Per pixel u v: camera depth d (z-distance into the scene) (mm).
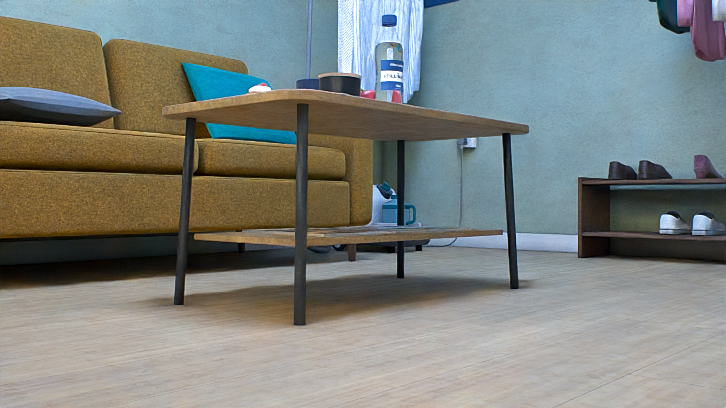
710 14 2662
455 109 3723
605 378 931
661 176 2838
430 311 1496
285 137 2750
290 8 3527
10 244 2529
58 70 2373
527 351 1098
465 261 2766
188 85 2749
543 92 3394
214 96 2646
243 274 2236
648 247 3055
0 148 1750
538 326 1320
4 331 1246
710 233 2665
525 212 3453
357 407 795
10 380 907
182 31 3068
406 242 3213
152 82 2637
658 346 1141
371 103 1410
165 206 2085
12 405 797
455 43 3725
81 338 1186
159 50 2706
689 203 2957
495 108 3566
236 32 3282
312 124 1702
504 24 3535
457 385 892
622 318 1416
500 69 3548
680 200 2981
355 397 835
